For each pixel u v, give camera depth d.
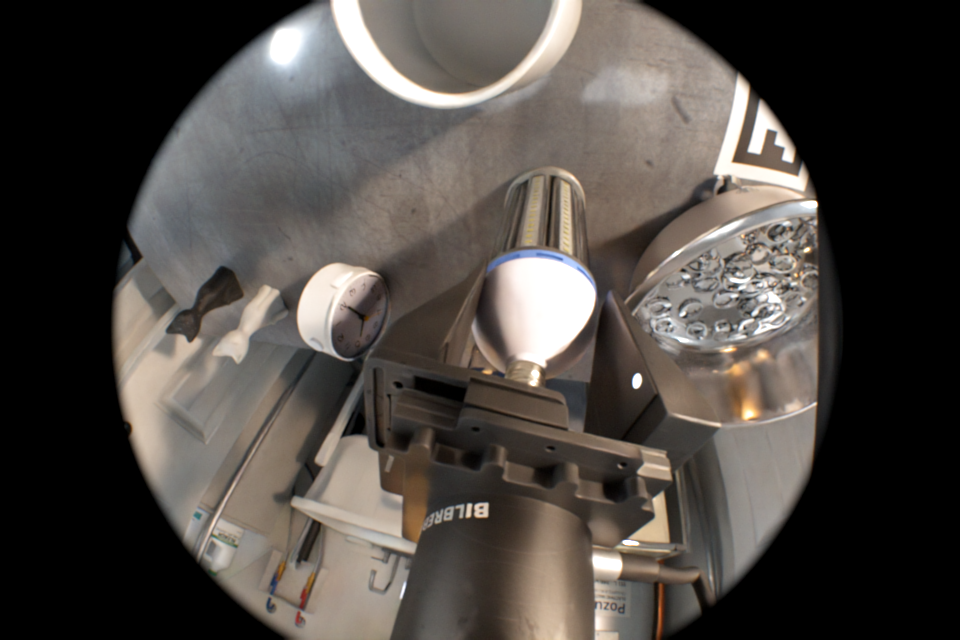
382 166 0.268
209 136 0.268
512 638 0.060
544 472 0.087
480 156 0.247
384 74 0.115
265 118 0.250
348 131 0.250
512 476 0.084
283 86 0.228
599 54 0.181
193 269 0.426
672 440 0.098
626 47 0.174
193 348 0.626
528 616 0.064
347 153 0.264
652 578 0.094
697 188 0.227
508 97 0.212
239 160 0.284
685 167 0.219
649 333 0.331
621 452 0.078
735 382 0.304
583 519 0.090
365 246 0.336
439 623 0.064
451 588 0.070
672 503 1.076
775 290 0.268
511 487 0.085
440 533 0.085
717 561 0.730
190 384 0.628
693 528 0.902
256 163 0.284
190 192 0.323
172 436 0.578
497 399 0.087
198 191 0.320
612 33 0.170
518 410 0.085
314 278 0.306
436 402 0.090
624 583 0.810
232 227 0.351
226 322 0.513
